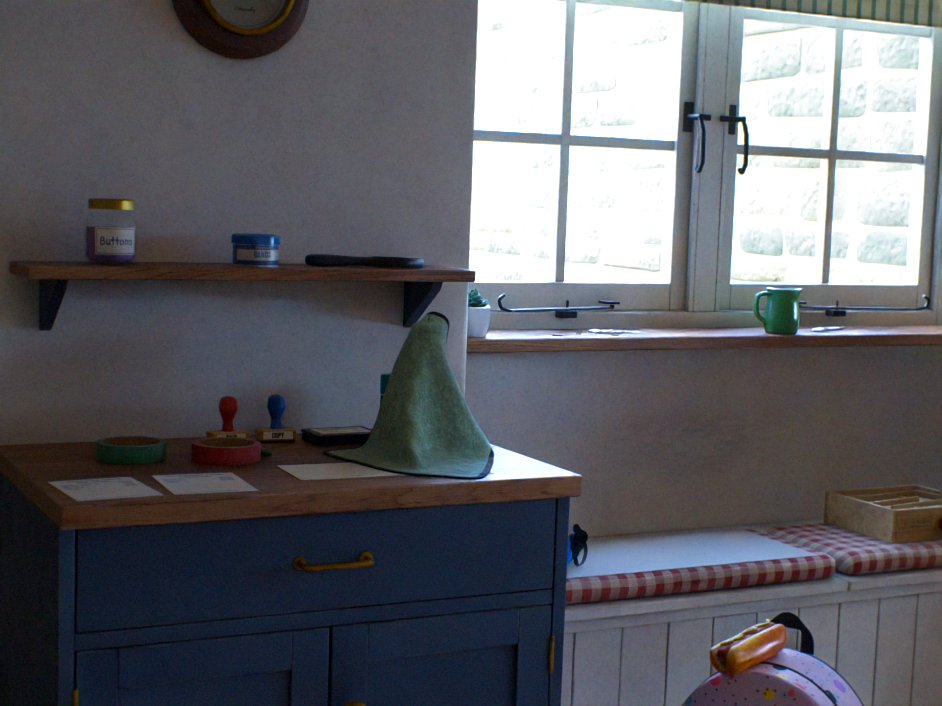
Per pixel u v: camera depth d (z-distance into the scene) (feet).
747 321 10.725
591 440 10.182
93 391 7.354
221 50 7.399
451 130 8.042
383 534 6.596
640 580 8.659
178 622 6.229
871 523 9.812
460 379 8.222
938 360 11.463
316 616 6.505
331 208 7.792
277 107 7.609
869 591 9.423
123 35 7.236
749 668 7.596
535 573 6.955
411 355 7.222
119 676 6.143
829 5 10.423
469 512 6.770
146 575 6.148
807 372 10.925
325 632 6.524
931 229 11.447
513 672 6.983
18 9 7.012
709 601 8.822
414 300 7.900
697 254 10.478
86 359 7.322
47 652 6.185
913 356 11.350
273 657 6.430
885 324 11.283
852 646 9.436
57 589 6.001
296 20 7.528
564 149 10.014
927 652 9.720
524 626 6.959
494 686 6.946
